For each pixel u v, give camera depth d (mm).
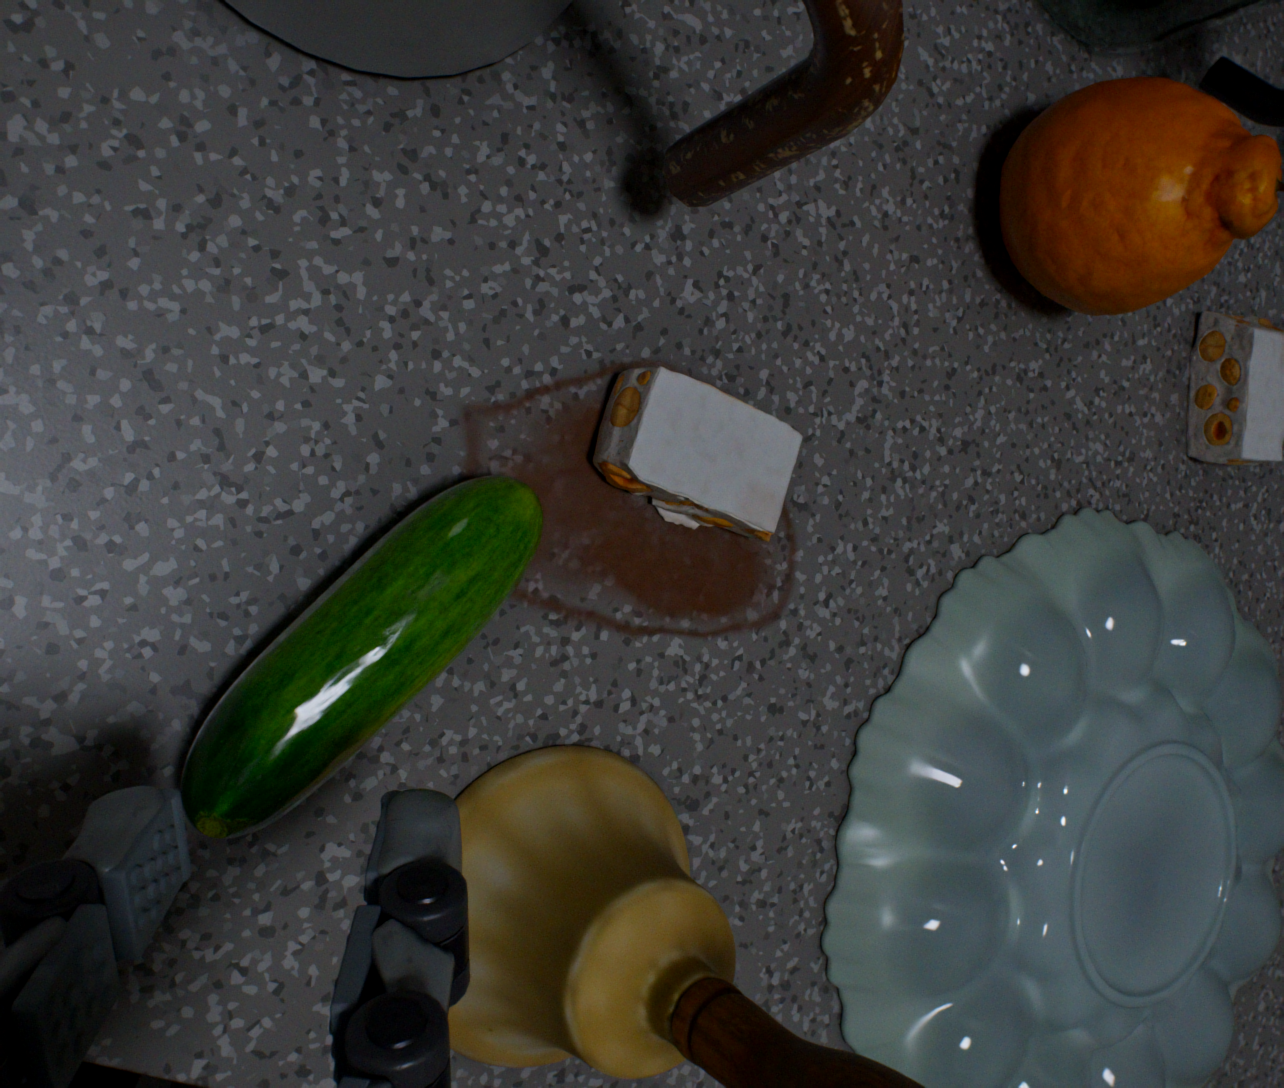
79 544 231
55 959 151
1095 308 349
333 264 255
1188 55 416
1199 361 422
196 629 243
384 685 235
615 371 295
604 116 290
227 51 241
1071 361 390
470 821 271
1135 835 377
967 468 366
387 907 162
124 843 173
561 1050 278
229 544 246
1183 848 392
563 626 291
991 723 352
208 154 240
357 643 232
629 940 239
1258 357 407
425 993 148
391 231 262
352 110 256
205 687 245
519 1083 290
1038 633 356
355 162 257
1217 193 311
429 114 265
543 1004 245
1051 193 329
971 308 363
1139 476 413
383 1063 137
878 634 349
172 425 239
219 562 245
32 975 148
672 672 309
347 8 228
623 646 300
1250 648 430
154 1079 948
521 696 285
